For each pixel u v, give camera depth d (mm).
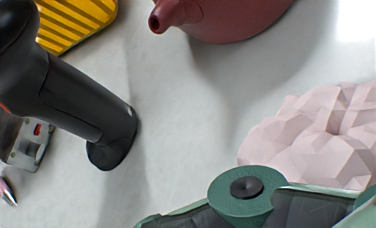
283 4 256
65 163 355
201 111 284
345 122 181
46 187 360
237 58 279
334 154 169
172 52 317
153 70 323
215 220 66
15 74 235
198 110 286
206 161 270
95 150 323
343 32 240
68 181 345
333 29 244
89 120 282
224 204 67
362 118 176
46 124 371
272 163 185
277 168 182
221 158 264
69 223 330
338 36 241
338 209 60
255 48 273
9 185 394
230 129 266
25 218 365
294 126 186
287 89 250
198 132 281
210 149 271
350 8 241
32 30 224
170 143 292
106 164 320
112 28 369
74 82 264
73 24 402
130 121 303
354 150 165
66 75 260
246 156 205
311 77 243
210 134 274
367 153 167
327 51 242
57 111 268
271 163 185
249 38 278
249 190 67
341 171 167
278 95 253
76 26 398
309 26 254
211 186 71
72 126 283
